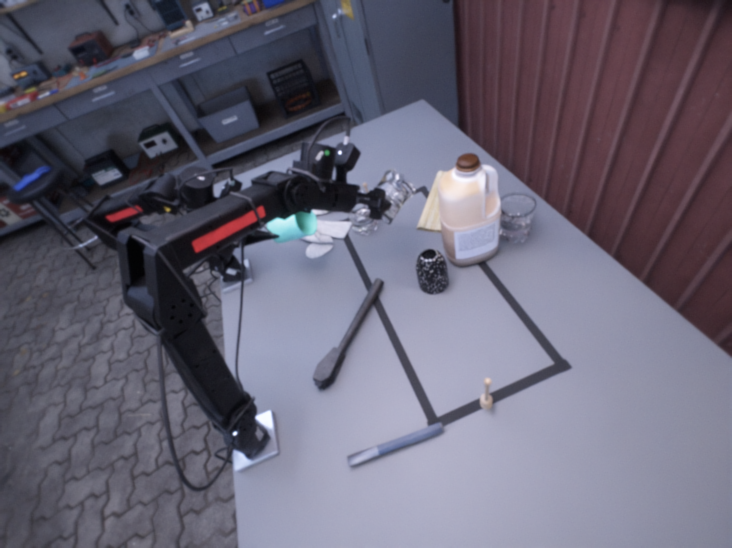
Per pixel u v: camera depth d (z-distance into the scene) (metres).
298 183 0.570
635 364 0.634
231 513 1.332
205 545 1.285
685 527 0.490
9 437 1.790
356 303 0.863
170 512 1.385
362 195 0.703
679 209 1.031
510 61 1.509
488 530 0.537
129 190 2.849
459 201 0.697
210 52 2.400
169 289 0.421
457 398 0.668
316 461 0.657
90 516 1.447
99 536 1.393
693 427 0.558
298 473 0.651
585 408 0.609
